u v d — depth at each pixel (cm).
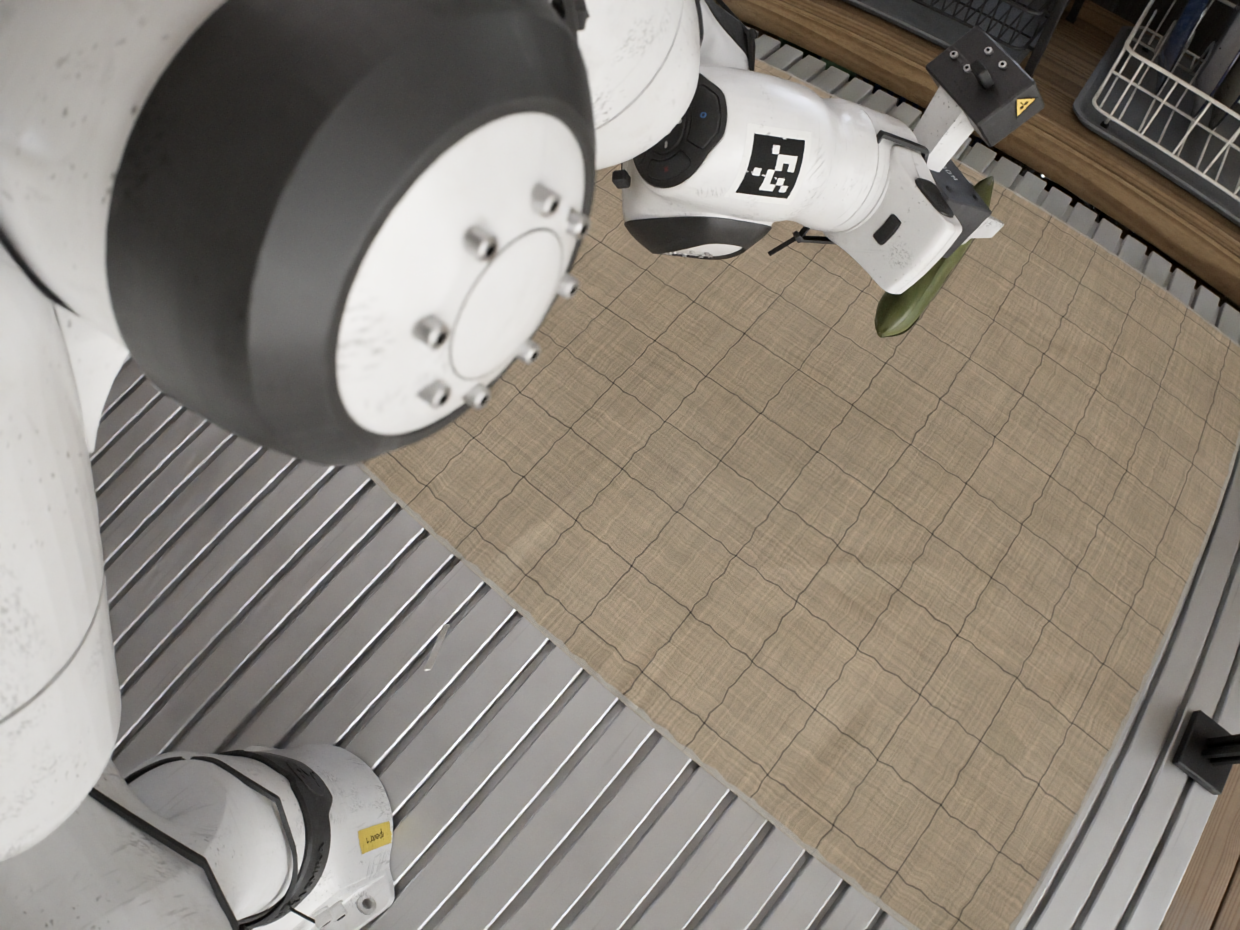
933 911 51.3
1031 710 58.1
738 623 62.1
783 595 63.1
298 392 10.6
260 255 8.9
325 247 9.2
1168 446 69.2
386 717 58.8
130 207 8.9
